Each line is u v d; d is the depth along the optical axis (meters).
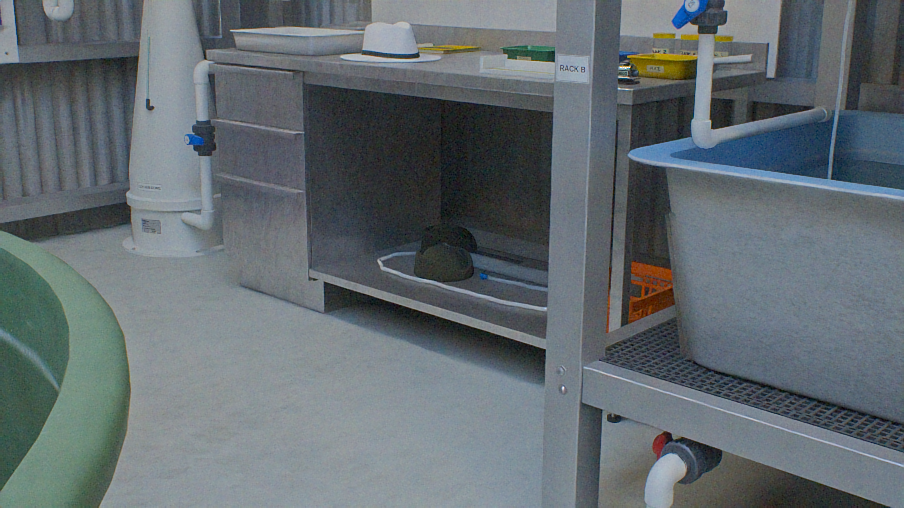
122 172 4.957
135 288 3.976
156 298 3.856
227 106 3.742
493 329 3.048
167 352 3.312
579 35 1.911
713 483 2.479
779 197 1.812
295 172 3.545
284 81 3.493
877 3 3.044
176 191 4.388
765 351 1.928
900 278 1.707
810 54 3.196
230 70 3.639
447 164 4.323
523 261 3.701
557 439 2.134
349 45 3.547
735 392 1.936
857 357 1.804
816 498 2.411
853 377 1.821
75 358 0.705
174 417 2.831
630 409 2.001
